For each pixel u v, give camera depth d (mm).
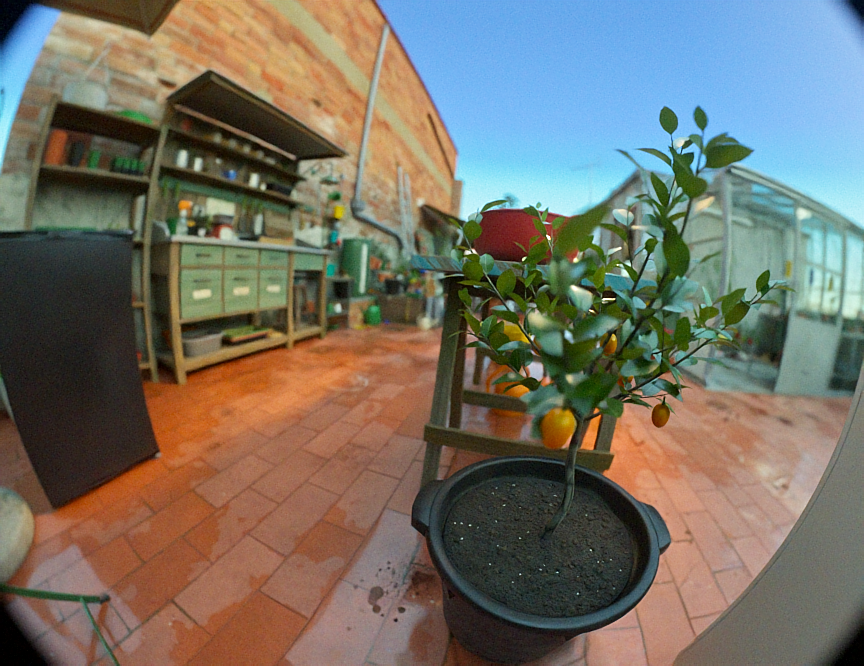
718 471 847
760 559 359
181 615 259
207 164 1509
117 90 720
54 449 307
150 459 676
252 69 1667
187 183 1479
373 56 3351
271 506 685
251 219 2129
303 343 2538
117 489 480
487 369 2285
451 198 9392
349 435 1169
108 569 243
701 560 459
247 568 454
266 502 695
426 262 709
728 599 299
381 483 893
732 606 180
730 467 851
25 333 254
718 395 1763
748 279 3250
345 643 339
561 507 378
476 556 356
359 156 3771
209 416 1074
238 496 682
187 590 324
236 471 789
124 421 575
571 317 396
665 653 243
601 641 327
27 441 223
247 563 468
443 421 865
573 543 370
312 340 2678
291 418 1226
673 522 643
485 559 350
